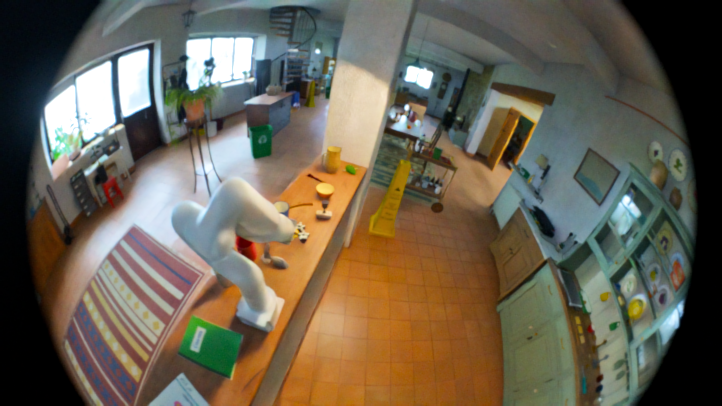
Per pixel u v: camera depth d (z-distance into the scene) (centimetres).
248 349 51.1
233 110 460.4
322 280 149.7
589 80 106.1
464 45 390.5
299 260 83.2
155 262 138.5
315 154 364.9
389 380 124.6
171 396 26.1
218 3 169.0
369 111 129.4
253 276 45.4
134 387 43.4
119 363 48.1
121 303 88.9
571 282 110.0
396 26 89.5
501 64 391.6
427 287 200.1
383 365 134.0
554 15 53.8
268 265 77.6
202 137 349.5
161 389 25.9
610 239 87.9
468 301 193.3
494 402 105.4
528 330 126.2
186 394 29.9
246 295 47.7
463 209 331.0
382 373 128.6
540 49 167.6
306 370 120.2
